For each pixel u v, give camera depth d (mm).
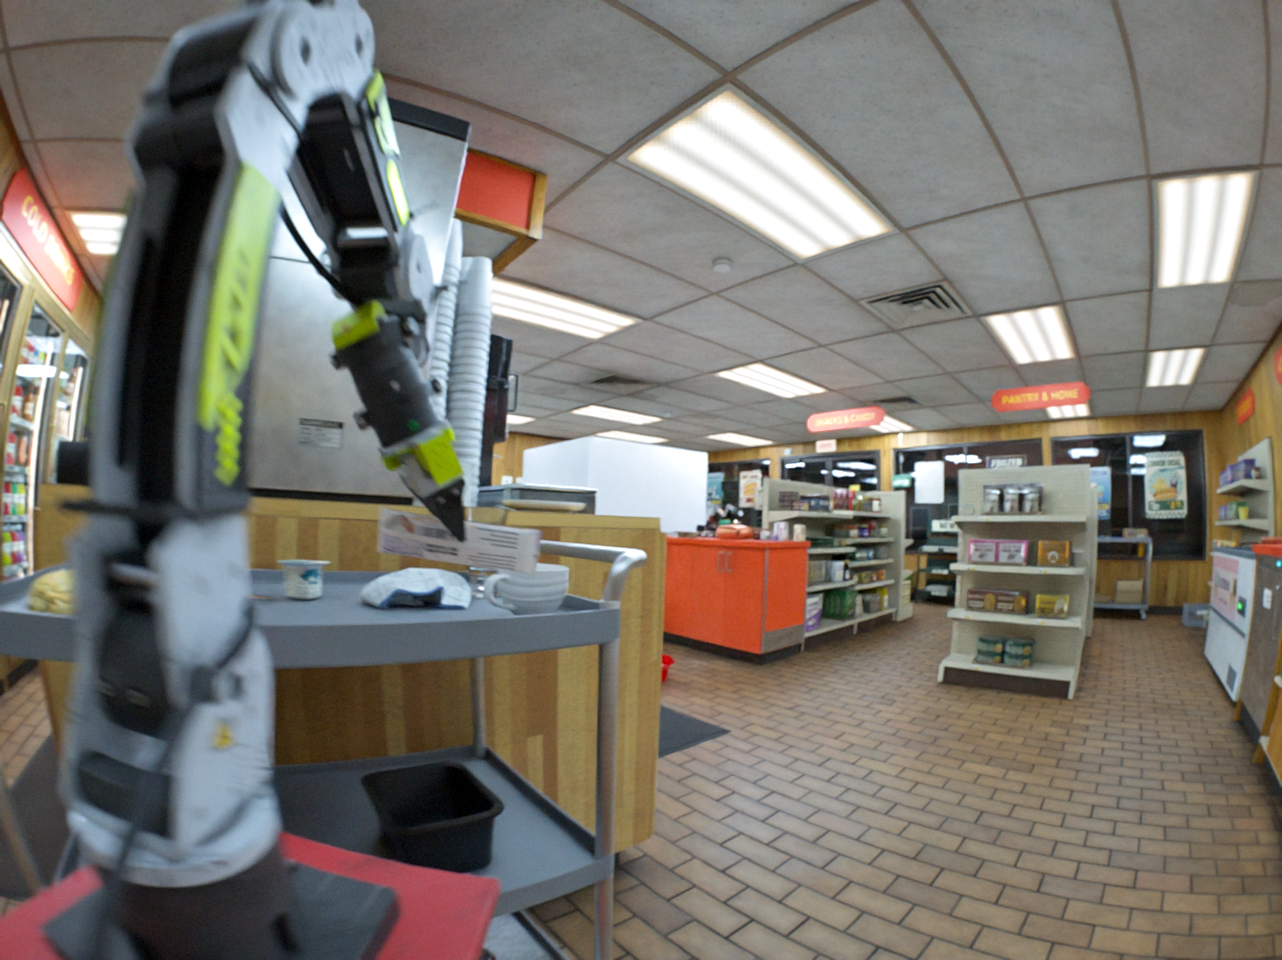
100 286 2018
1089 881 782
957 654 2951
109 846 86
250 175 134
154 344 153
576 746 1118
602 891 595
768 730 2303
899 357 3808
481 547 460
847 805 1535
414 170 918
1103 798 1151
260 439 760
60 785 789
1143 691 1986
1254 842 480
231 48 109
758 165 1720
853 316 3122
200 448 138
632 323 3516
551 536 1097
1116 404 4057
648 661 1256
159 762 87
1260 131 477
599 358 4370
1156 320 2141
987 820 1261
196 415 136
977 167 1459
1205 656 2208
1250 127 503
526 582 618
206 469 143
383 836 584
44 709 1143
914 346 3507
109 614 132
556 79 1306
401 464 412
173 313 157
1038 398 3523
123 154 1082
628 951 887
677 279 2819
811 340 3640
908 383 4489
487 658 996
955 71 1028
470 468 1301
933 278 2436
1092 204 1408
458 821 539
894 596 5102
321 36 143
